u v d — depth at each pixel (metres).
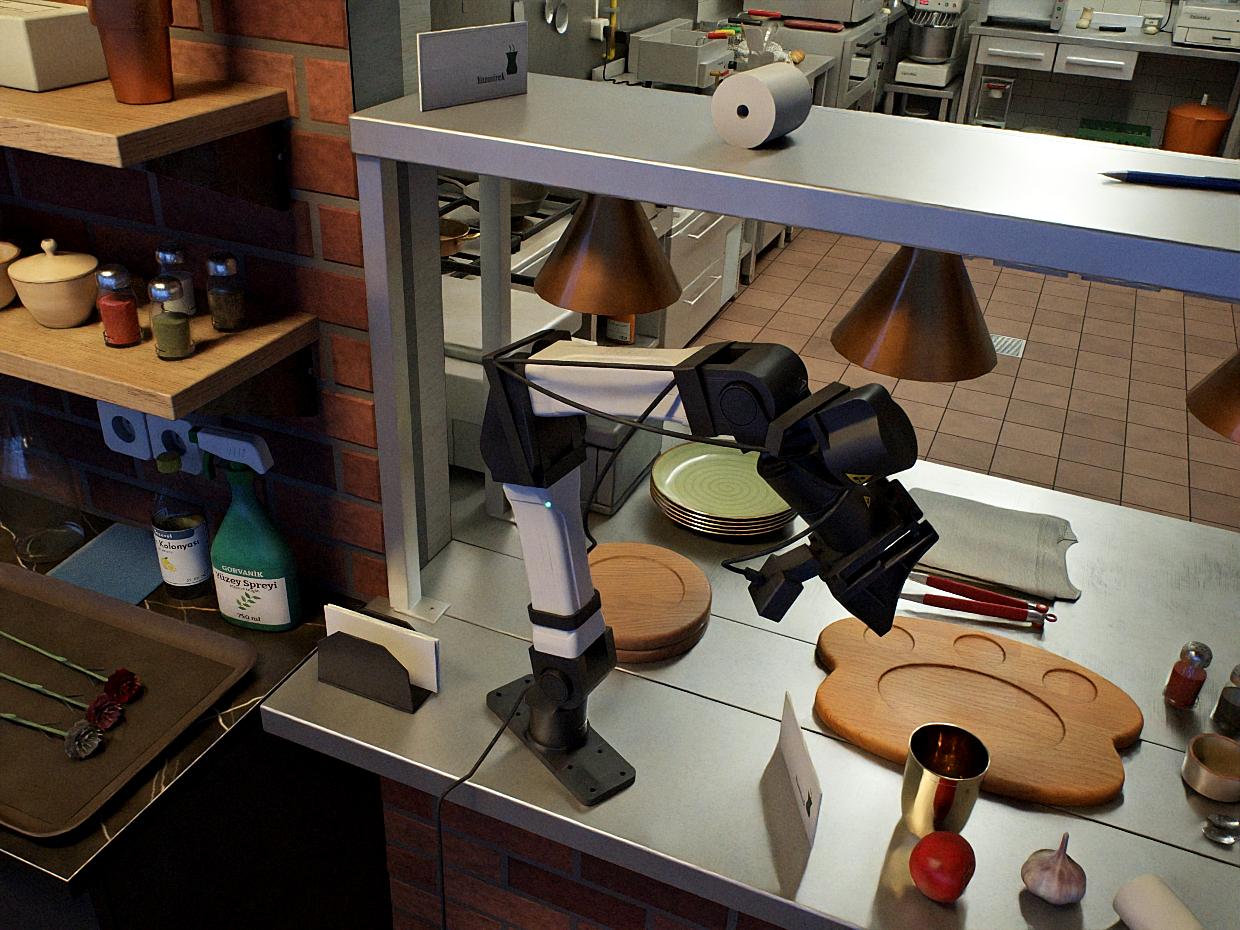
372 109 1.135
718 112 1.059
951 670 1.343
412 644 1.268
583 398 0.983
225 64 1.175
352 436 1.343
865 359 1.093
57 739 1.227
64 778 1.179
